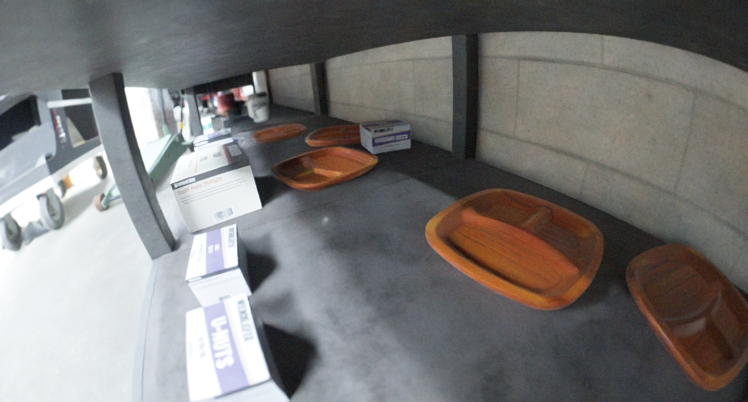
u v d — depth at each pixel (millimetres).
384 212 472
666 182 294
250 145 1053
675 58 206
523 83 526
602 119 389
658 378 119
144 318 258
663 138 281
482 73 618
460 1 247
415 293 298
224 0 166
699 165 221
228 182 464
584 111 419
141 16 127
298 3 226
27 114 787
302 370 216
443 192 524
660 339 147
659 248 248
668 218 299
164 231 383
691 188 245
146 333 237
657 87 261
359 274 335
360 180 608
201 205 446
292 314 280
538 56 465
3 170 478
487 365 203
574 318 224
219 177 451
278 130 1192
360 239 404
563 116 467
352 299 297
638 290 203
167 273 342
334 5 255
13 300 299
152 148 1325
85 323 343
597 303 232
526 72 508
